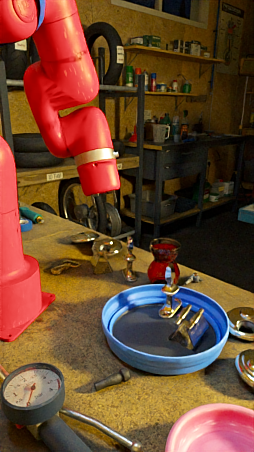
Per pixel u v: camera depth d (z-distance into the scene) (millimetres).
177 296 571
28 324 517
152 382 416
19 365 440
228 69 4165
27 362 445
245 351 439
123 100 3130
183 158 3053
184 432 331
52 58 530
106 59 2880
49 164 2226
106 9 2752
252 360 416
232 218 3853
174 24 3328
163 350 464
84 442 341
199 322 481
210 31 3738
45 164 2207
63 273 679
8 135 1952
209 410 345
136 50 2898
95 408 380
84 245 814
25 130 2542
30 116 2540
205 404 386
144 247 3047
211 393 401
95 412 375
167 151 2870
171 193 4025
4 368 435
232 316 514
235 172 4214
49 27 499
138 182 2841
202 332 481
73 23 511
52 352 464
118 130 3184
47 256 753
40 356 456
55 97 566
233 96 4408
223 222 3718
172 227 3549
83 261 731
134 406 383
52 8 483
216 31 3732
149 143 2922
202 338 490
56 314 547
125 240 3198
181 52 3265
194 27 3541
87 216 2754
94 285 636
